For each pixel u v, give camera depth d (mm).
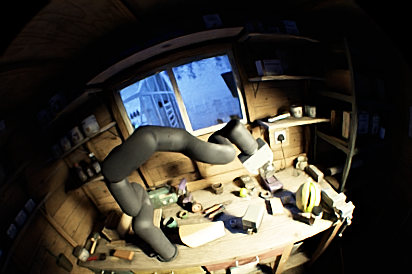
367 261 542
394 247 479
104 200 1272
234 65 702
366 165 797
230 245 712
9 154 349
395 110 313
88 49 462
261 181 1034
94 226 1181
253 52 651
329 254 964
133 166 383
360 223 1116
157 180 1174
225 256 670
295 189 870
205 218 907
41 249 516
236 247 693
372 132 564
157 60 641
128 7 256
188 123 918
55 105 540
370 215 943
